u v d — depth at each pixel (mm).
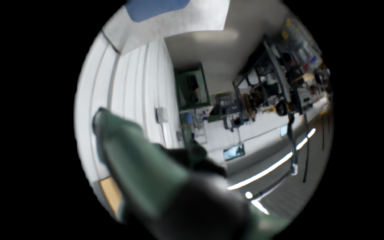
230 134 6196
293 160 996
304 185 1563
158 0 115
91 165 83
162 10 157
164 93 954
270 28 917
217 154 5953
